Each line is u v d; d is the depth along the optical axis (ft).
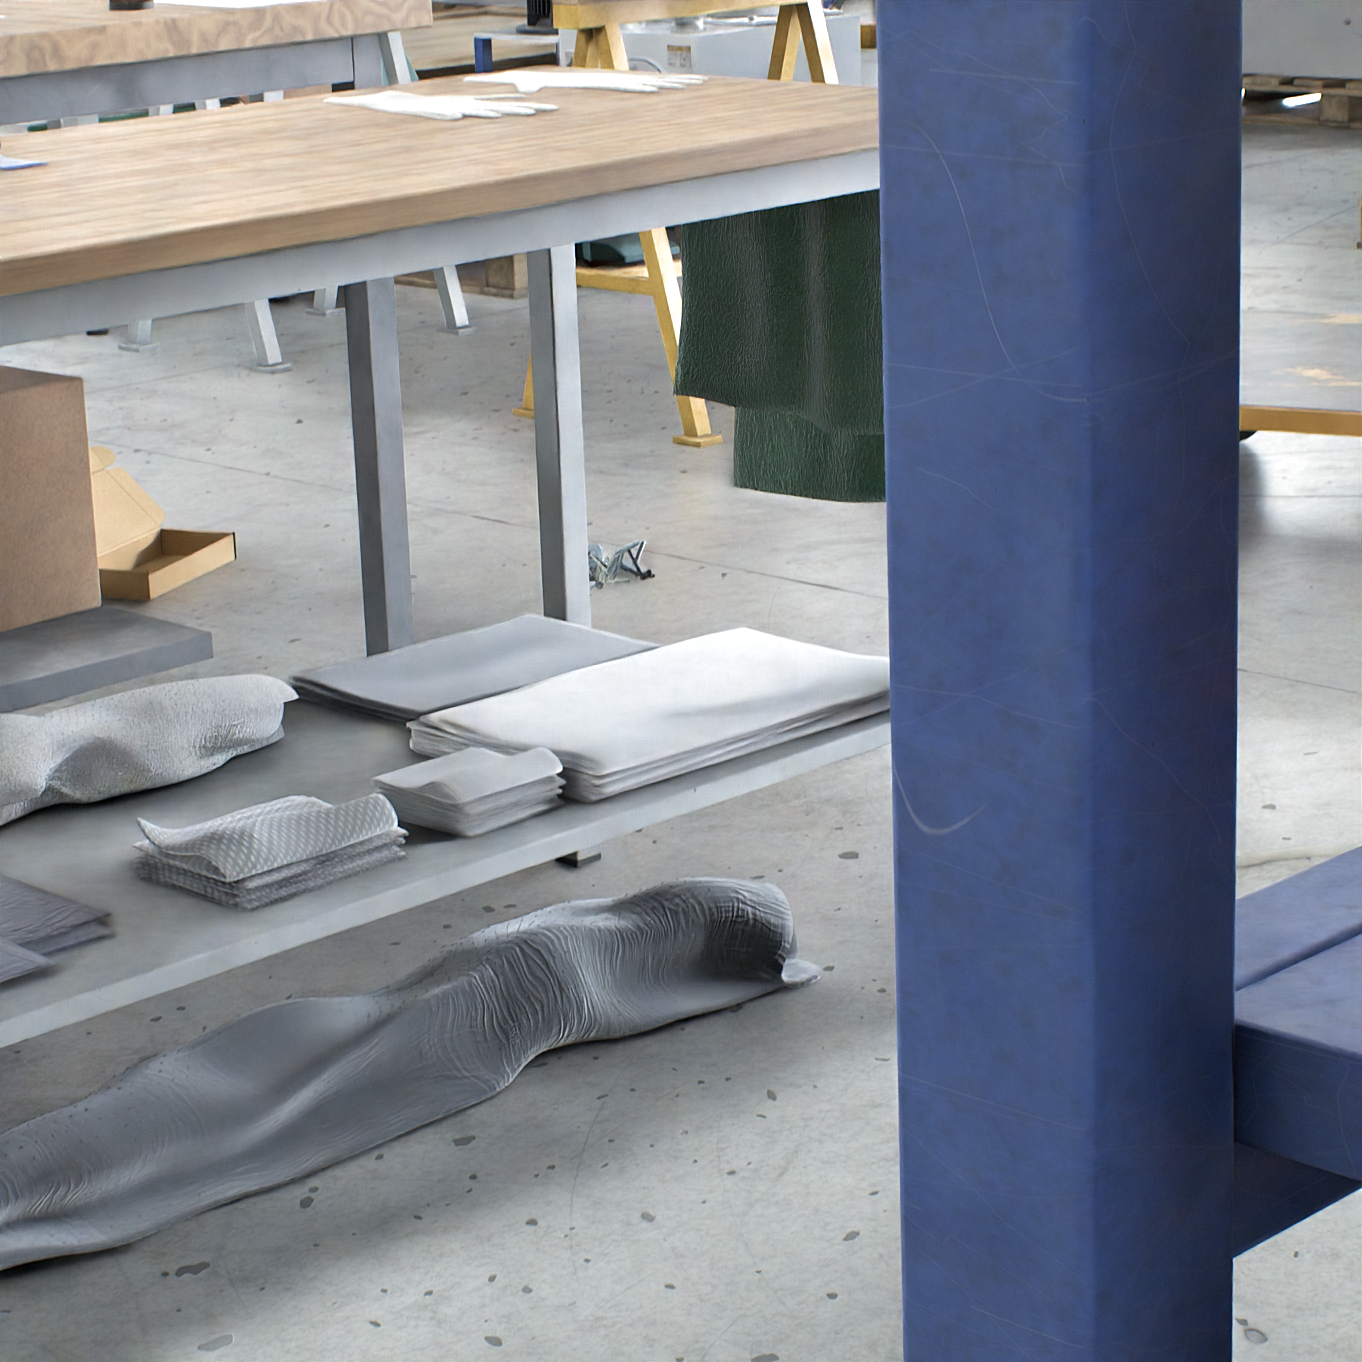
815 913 11.140
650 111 9.833
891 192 1.709
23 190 8.652
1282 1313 8.294
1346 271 22.815
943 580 1.741
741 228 10.941
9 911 8.719
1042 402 1.670
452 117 9.790
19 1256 8.625
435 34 37.195
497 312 22.458
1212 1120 1.831
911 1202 1.853
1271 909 2.003
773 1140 9.398
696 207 9.197
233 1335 8.381
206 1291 8.621
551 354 11.199
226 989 10.666
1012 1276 1.812
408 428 18.923
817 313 10.776
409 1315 8.451
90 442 18.866
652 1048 10.072
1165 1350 1.836
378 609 12.787
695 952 10.417
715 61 24.334
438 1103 9.602
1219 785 1.785
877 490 11.065
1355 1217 8.796
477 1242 8.840
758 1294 8.494
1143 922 1.758
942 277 1.698
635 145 9.088
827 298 10.706
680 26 24.443
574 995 9.957
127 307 7.952
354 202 8.231
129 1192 9.055
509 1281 8.614
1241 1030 1.842
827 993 10.449
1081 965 1.733
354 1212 9.044
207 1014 10.466
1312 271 22.864
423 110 9.960
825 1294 8.481
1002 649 1.723
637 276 18.356
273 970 10.813
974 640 1.734
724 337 11.119
